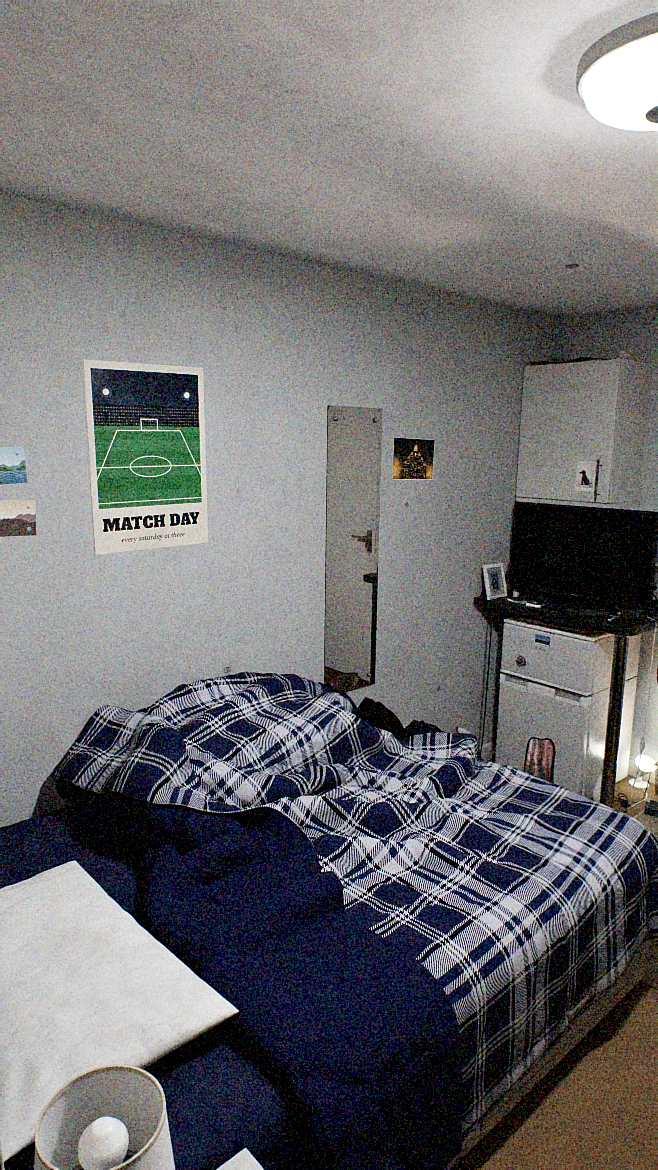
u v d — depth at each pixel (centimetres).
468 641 374.3
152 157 173.5
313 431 286.0
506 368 361.1
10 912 159.5
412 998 148.6
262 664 286.7
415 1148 145.0
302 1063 132.7
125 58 128.5
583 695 339.6
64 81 137.1
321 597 302.1
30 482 217.4
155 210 213.6
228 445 261.2
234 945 154.4
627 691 363.0
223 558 267.1
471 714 385.9
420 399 323.6
